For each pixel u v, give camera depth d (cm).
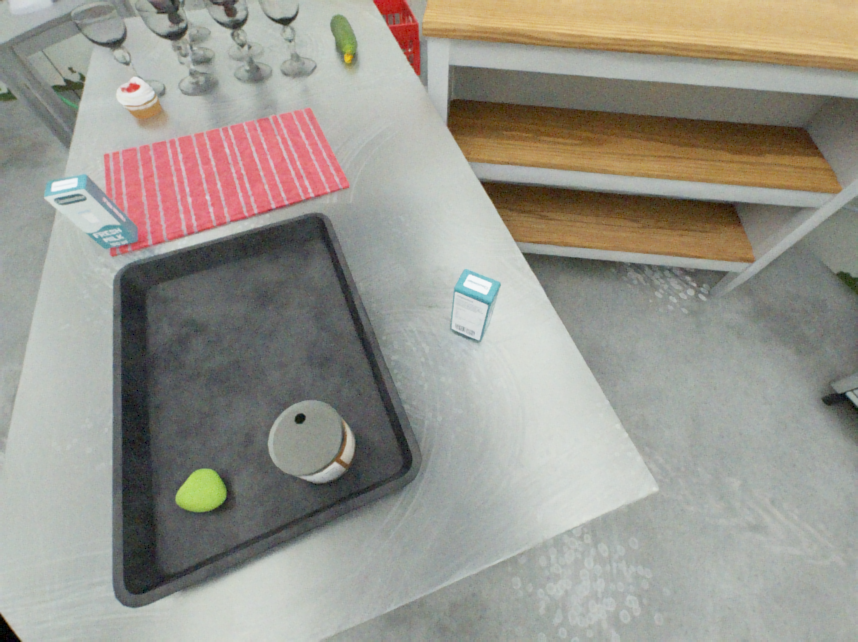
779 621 99.3
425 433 44.5
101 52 86.0
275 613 35.4
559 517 40.4
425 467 42.6
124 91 70.3
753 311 150.3
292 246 58.1
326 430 36.5
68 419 44.0
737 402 130.5
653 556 106.2
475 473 42.4
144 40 89.4
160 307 51.8
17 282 146.6
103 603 35.4
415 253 58.5
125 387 42.6
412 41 230.1
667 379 134.2
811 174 105.9
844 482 117.9
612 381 133.2
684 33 77.7
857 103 101.8
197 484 38.8
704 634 97.6
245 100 78.1
